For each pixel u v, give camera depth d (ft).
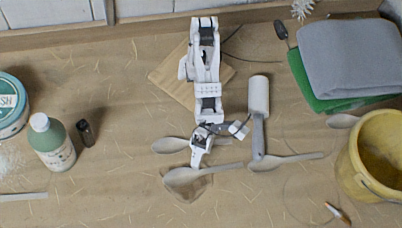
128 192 3.168
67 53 3.612
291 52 3.748
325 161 3.450
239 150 3.408
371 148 3.499
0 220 2.985
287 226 3.190
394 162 3.413
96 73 3.561
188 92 3.520
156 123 3.428
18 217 3.007
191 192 3.218
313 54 3.452
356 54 3.454
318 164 3.432
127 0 3.400
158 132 3.397
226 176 3.304
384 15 4.215
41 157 2.870
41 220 3.016
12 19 3.305
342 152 3.262
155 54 3.704
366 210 3.311
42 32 3.415
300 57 3.704
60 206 3.071
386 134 3.316
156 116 3.455
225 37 3.862
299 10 3.664
